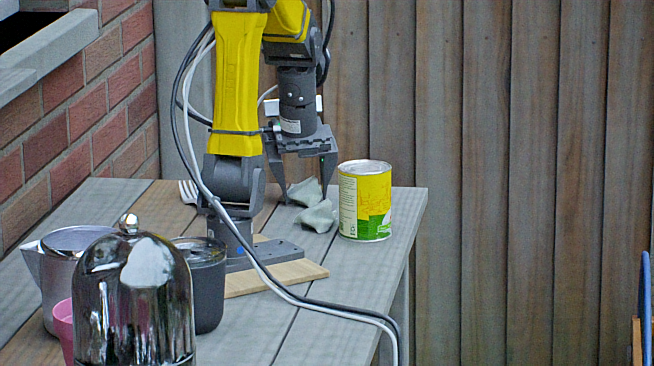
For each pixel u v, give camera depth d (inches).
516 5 125.53
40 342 83.86
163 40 128.89
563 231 129.79
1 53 96.90
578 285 130.95
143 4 125.98
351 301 88.74
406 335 109.05
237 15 90.99
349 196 97.52
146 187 109.20
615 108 126.60
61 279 82.56
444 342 133.90
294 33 98.61
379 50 128.03
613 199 128.54
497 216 130.49
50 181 105.86
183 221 102.18
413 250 132.32
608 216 128.92
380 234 98.12
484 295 132.28
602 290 130.56
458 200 130.66
